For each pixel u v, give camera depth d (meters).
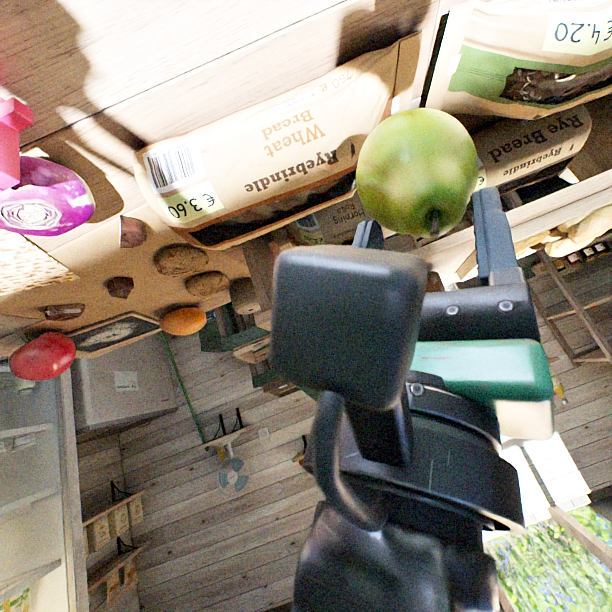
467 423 0.070
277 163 0.283
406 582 0.054
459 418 0.070
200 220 0.304
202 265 0.526
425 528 0.061
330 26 0.271
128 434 2.568
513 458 2.089
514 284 0.087
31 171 0.251
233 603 2.108
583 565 3.308
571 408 2.123
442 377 0.078
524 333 0.076
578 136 0.458
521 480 2.046
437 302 0.096
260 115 0.289
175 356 2.702
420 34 0.293
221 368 2.603
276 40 0.265
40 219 0.277
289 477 2.279
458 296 0.093
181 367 2.664
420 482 0.059
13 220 0.270
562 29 0.277
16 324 0.529
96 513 2.044
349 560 0.059
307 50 0.283
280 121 0.282
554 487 2.007
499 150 0.464
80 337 0.660
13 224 0.273
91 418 1.769
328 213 0.484
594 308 2.274
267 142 0.279
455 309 0.090
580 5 0.269
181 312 0.685
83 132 0.277
